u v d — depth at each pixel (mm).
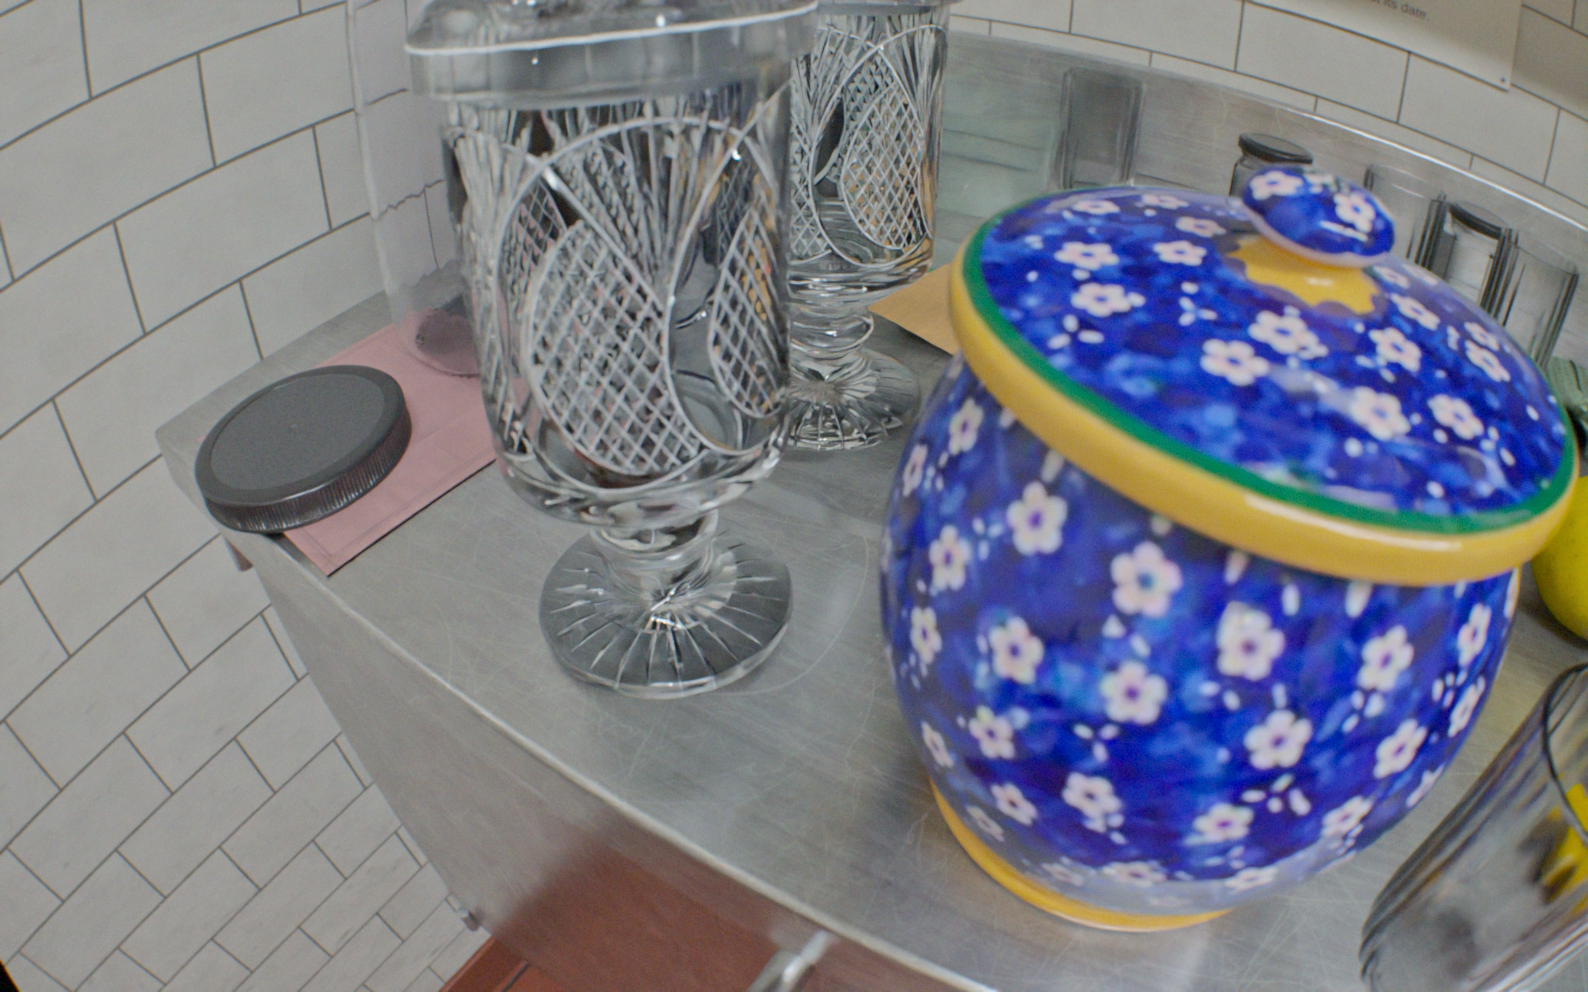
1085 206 187
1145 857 147
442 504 339
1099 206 186
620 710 263
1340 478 113
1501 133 529
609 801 237
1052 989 190
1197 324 139
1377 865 208
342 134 481
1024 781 156
